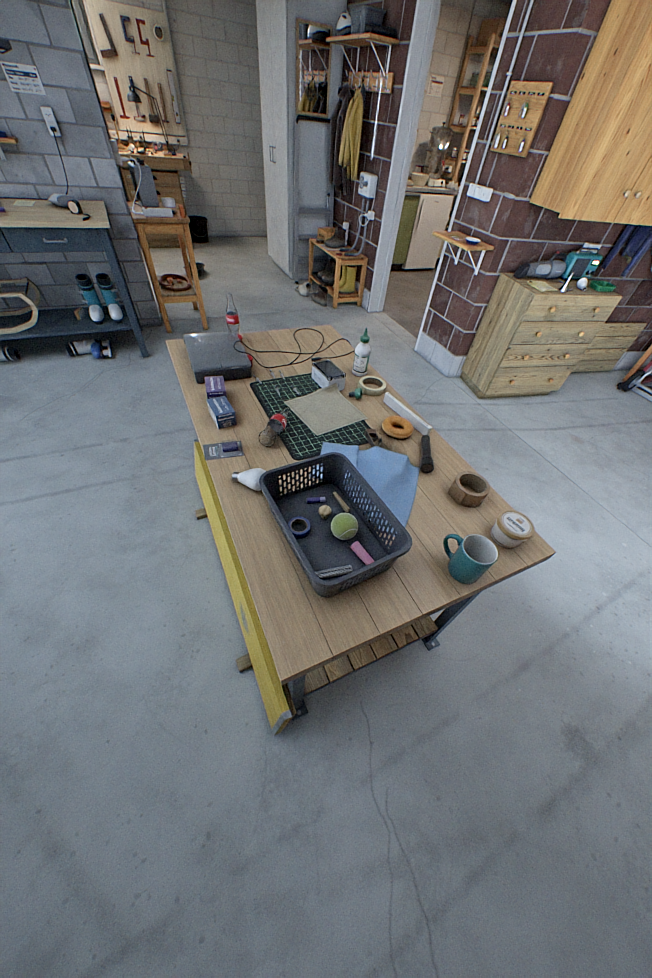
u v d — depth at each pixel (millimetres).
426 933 939
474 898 991
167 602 1465
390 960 903
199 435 1007
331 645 653
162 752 1137
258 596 702
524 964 921
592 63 1672
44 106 2020
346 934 925
